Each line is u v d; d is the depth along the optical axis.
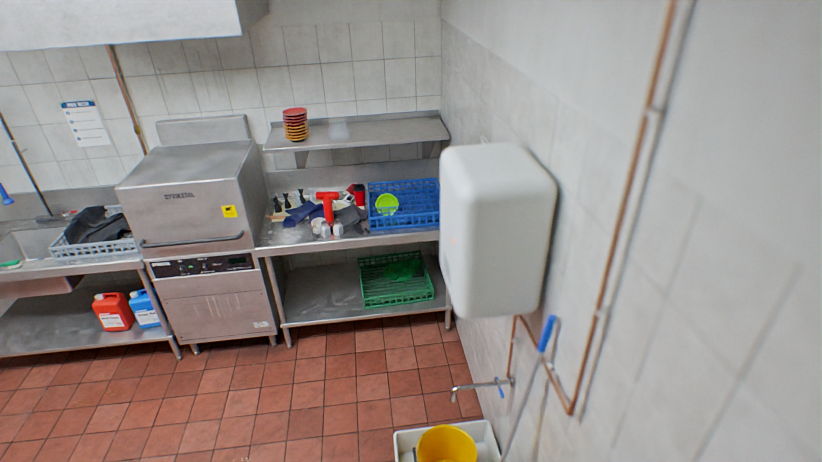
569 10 1.164
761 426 0.682
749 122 0.654
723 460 0.768
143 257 2.658
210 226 2.605
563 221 1.327
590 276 1.192
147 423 2.718
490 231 1.336
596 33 1.047
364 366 3.044
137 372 3.059
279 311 3.008
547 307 1.516
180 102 2.891
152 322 3.049
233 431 2.656
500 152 1.465
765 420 0.674
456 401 2.782
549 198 1.302
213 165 2.634
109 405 2.838
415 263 3.564
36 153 2.944
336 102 3.014
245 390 2.907
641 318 0.977
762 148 0.637
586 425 1.298
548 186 1.293
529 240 1.371
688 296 0.821
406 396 2.829
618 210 1.029
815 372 0.587
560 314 1.412
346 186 3.317
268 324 3.040
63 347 2.947
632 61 0.921
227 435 2.634
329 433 2.626
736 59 0.666
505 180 1.294
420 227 2.865
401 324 3.372
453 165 1.419
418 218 2.948
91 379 3.019
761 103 0.631
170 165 2.659
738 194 0.687
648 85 0.878
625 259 1.019
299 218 2.994
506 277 1.437
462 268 1.414
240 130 2.958
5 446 2.609
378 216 2.801
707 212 0.756
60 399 2.885
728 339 0.734
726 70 0.686
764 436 0.678
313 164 3.224
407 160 3.271
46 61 2.671
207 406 2.810
